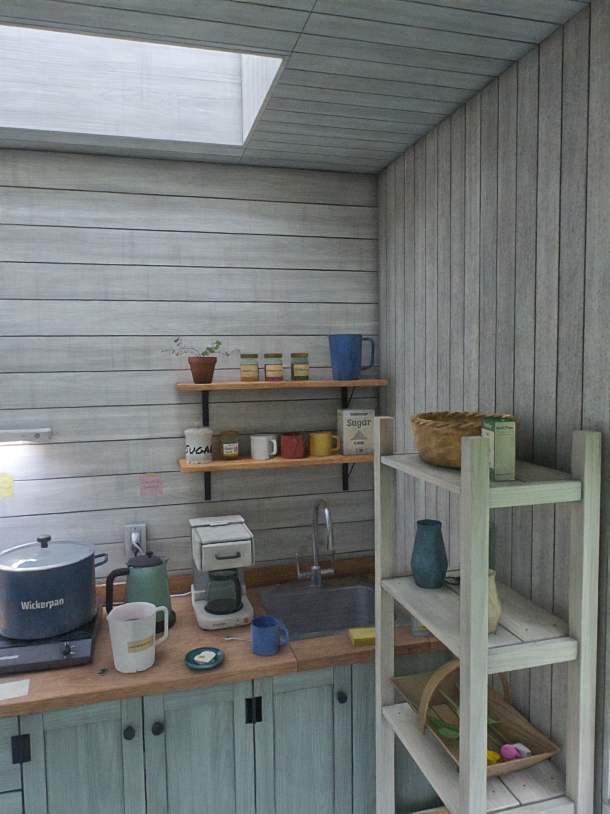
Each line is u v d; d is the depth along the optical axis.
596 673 1.272
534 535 1.460
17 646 1.707
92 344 2.102
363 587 2.274
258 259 2.233
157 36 1.326
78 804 1.607
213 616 1.937
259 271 2.237
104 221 2.084
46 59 1.827
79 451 2.116
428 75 1.527
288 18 1.263
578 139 1.270
